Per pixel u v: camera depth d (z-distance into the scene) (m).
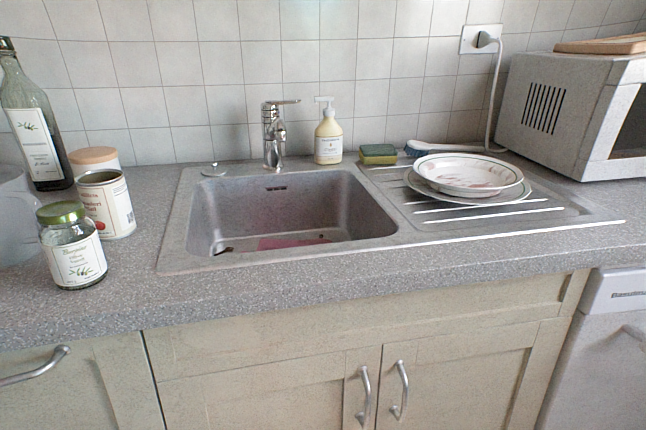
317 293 0.593
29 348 0.578
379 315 0.702
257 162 1.083
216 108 1.030
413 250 0.666
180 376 0.660
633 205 0.814
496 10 1.066
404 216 0.782
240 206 1.012
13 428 0.644
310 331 0.686
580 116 0.879
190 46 0.955
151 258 0.651
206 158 1.082
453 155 0.985
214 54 0.973
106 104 0.975
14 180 0.964
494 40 1.028
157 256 0.656
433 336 0.745
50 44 0.903
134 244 0.692
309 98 1.066
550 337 0.812
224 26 0.951
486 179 0.922
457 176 0.942
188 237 0.729
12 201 0.856
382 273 0.606
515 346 0.804
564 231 0.721
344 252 0.657
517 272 0.657
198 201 0.941
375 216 0.858
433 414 0.864
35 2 0.869
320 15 0.983
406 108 1.135
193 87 0.997
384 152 1.055
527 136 1.040
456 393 0.848
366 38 1.028
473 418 0.901
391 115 1.135
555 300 0.776
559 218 0.762
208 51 0.968
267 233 1.057
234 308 0.573
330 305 0.658
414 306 0.709
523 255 0.651
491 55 1.118
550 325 0.795
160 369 0.644
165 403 0.680
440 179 0.926
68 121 0.976
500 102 1.188
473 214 0.794
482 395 0.869
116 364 0.622
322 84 1.057
